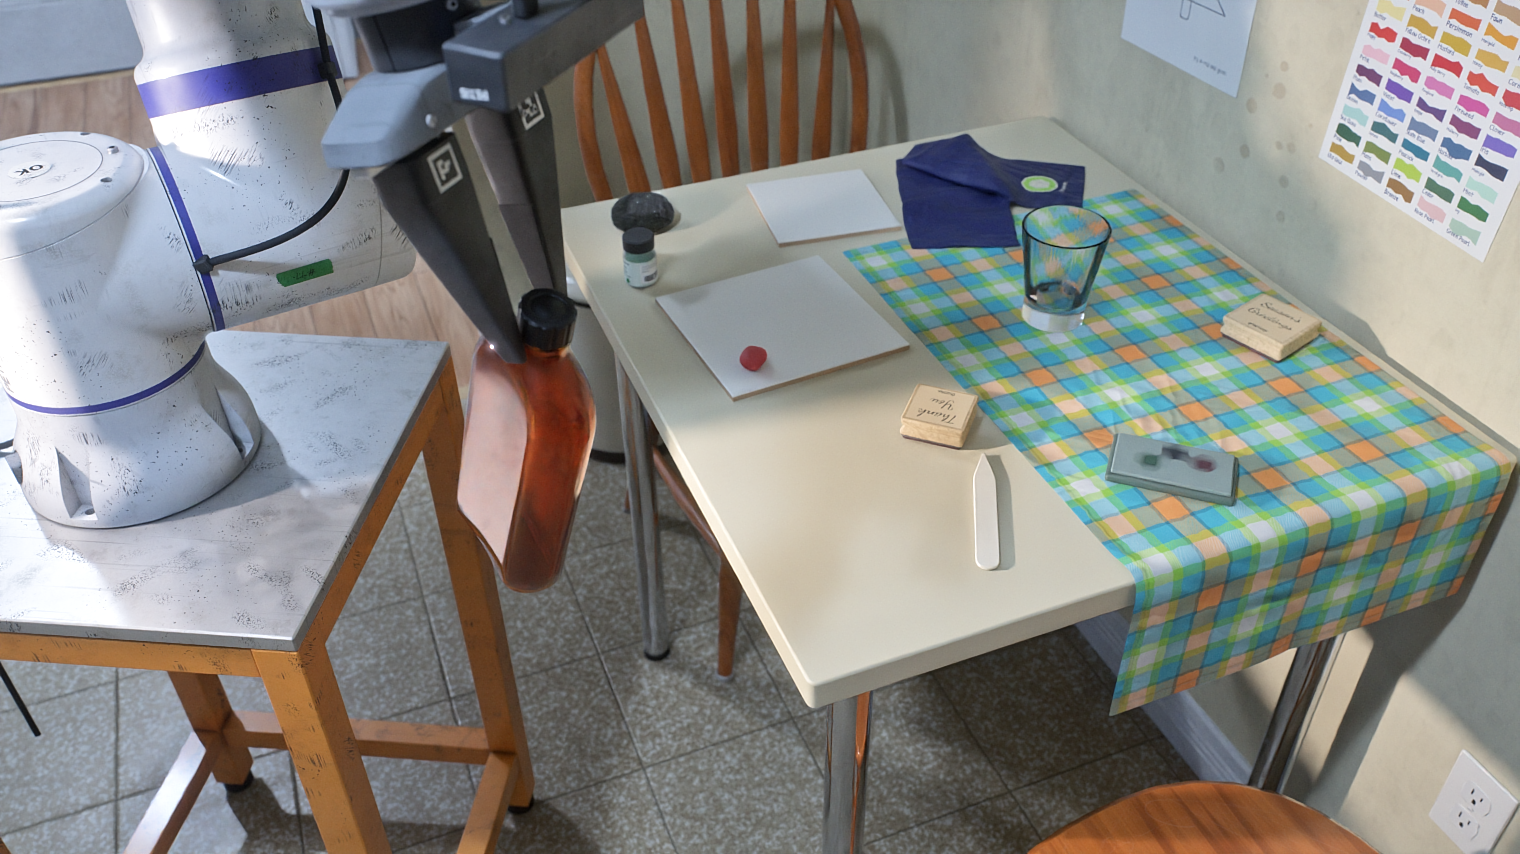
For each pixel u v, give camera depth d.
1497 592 1.232
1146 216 1.509
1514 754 1.262
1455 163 1.159
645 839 1.706
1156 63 1.515
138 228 0.986
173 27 0.996
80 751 1.832
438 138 0.607
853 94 1.915
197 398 1.090
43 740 1.848
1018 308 1.354
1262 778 1.484
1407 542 1.149
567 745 1.829
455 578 1.458
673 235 1.486
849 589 1.029
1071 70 1.680
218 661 1.007
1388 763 1.432
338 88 1.041
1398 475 1.130
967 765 1.795
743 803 1.749
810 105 2.356
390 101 0.573
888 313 1.351
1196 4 1.426
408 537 2.177
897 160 1.629
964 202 1.533
